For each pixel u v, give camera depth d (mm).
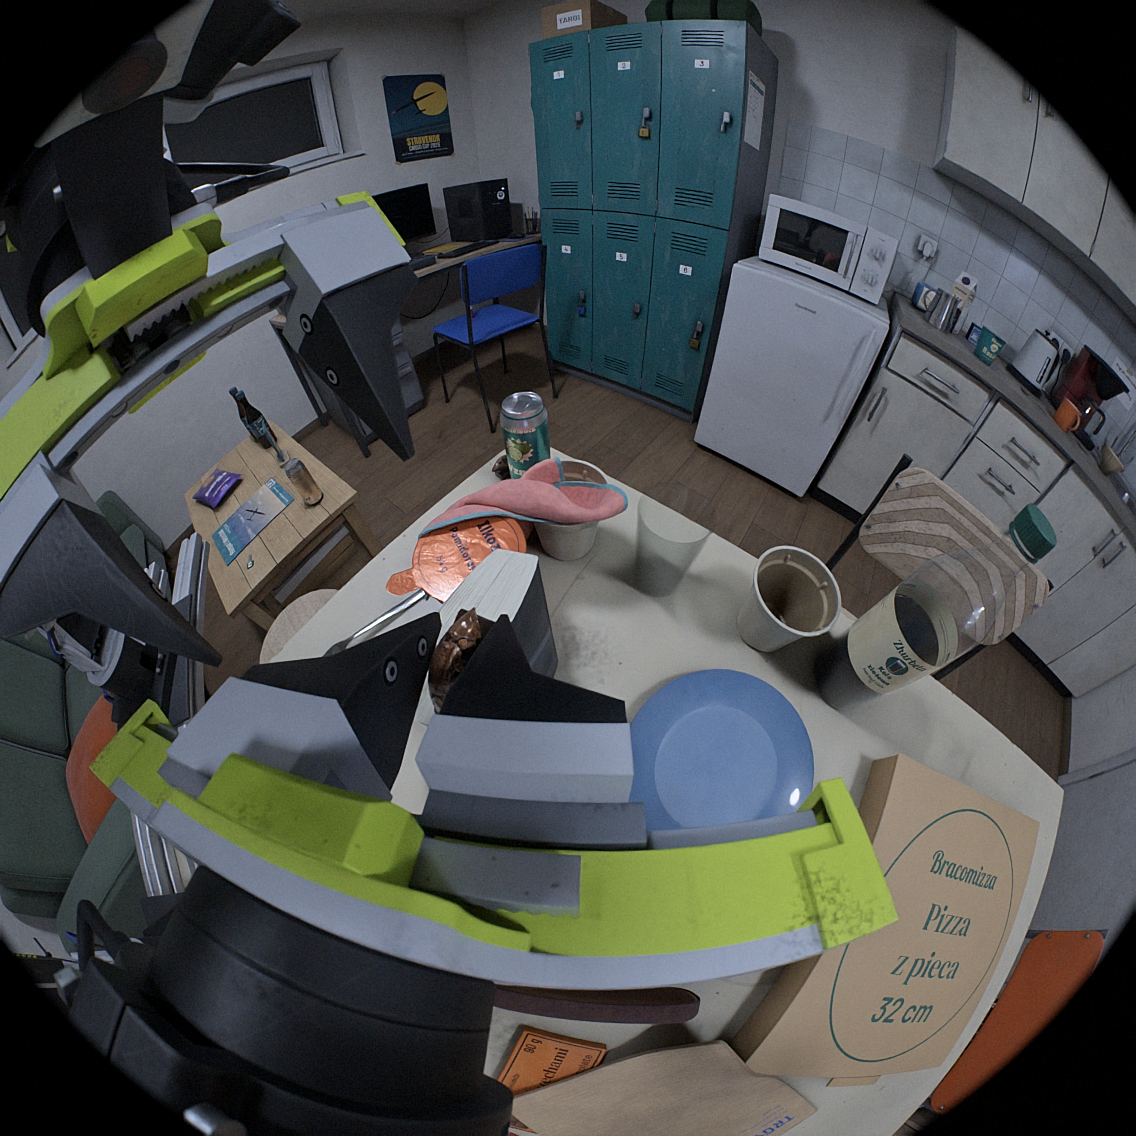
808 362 1003
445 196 1510
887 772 243
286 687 74
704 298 1210
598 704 72
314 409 1813
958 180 354
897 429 946
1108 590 401
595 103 740
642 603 395
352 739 73
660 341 1489
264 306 79
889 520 502
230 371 1301
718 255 1038
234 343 1238
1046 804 161
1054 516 567
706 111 604
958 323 649
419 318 2023
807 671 340
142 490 1152
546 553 436
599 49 516
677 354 1485
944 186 426
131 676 251
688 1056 119
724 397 1334
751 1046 114
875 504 523
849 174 672
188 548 423
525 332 2412
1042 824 148
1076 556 521
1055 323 392
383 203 1231
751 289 953
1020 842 135
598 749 59
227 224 830
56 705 471
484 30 654
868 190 673
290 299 86
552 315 1739
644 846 53
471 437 1728
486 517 331
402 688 99
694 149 750
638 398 1842
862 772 272
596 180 1037
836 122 519
